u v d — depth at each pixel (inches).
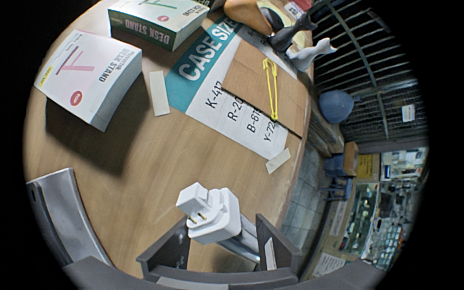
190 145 6.57
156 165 5.82
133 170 5.34
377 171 53.82
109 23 4.29
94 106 3.48
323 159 76.75
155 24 4.60
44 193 2.52
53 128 3.36
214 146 7.09
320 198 73.30
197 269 5.98
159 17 4.59
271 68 9.35
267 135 8.65
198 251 6.17
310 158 69.53
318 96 48.79
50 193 2.75
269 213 8.31
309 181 67.94
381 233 76.84
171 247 2.26
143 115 5.70
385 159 60.39
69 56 2.63
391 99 50.37
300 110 10.32
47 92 2.23
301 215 63.80
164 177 5.92
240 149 7.72
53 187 2.91
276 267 2.06
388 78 52.26
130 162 5.31
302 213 64.23
